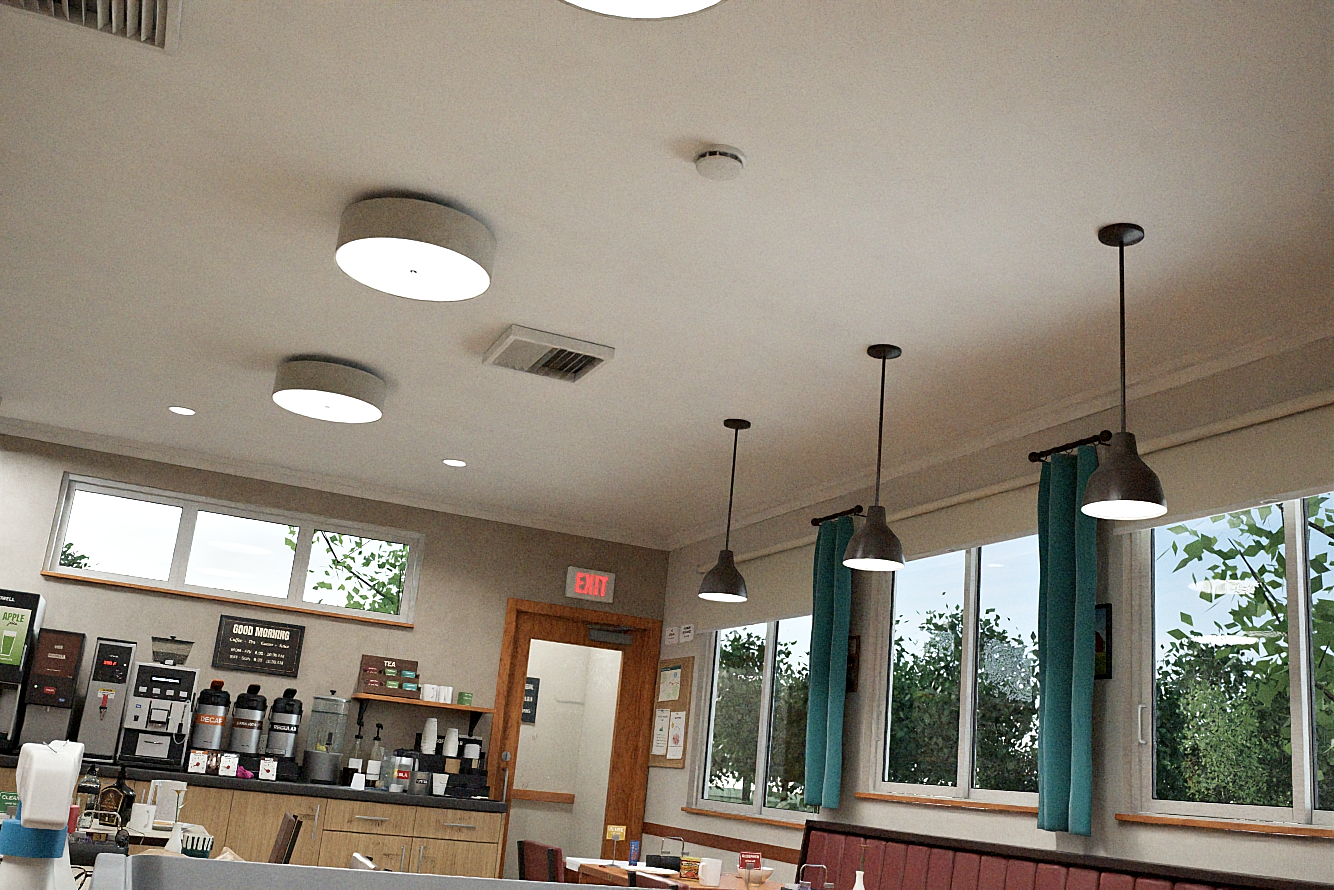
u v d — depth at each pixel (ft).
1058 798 13.255
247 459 22.620
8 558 20.880
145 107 10.076
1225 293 11.622
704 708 23.391
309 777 21.495
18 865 2.218
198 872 3.166
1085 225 10.571
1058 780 13.311
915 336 13.498
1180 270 11.239
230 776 19.773
